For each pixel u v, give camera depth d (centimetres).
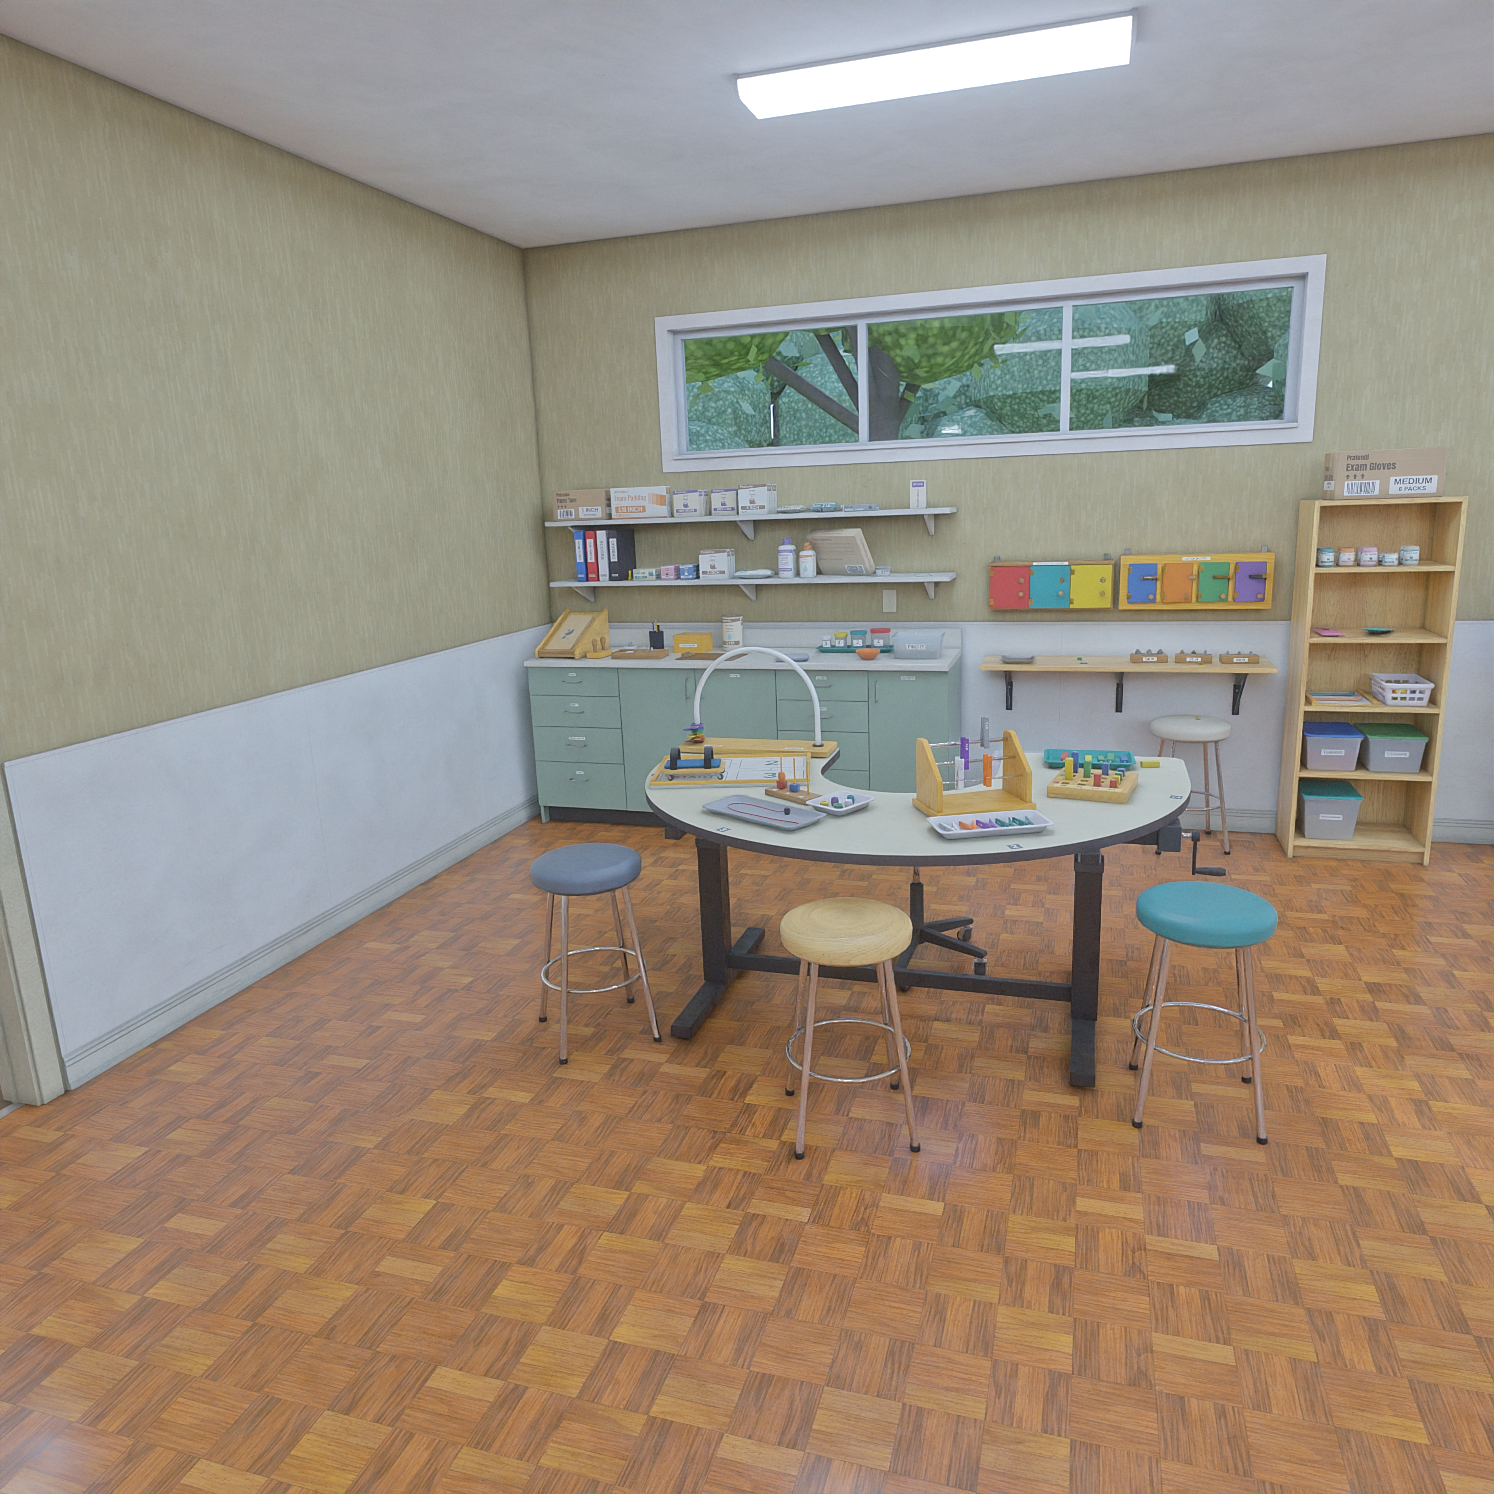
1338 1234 243.3
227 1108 313.0
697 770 361.9
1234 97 384.4
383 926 446.2
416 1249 250.1
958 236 503.8
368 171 429.9
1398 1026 333.7
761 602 572.8
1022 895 453.0
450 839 519.6
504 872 506.5
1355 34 333.5
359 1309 232.0
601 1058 333.1
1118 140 427.5
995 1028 342.2
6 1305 237.2
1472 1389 200.9
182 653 363.5
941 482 531.2
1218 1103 296.2
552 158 422.6
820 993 370.9
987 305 514.2
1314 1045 324.5
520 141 401.5
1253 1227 246.6
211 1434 201.7
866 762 519.1
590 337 568.0
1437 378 460.3
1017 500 522.5
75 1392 212.7
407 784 485.2
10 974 308.8
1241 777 519.7
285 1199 270.3
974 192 494.2
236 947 389.9
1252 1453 189.4
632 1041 342.9
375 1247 251.3
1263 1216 250.2
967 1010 354.7
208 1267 246.8
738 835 307.2
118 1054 342.4
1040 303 507.1
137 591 345.6
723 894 363.6
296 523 413.6
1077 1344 215.0
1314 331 469.2
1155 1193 259.7
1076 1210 254.7
